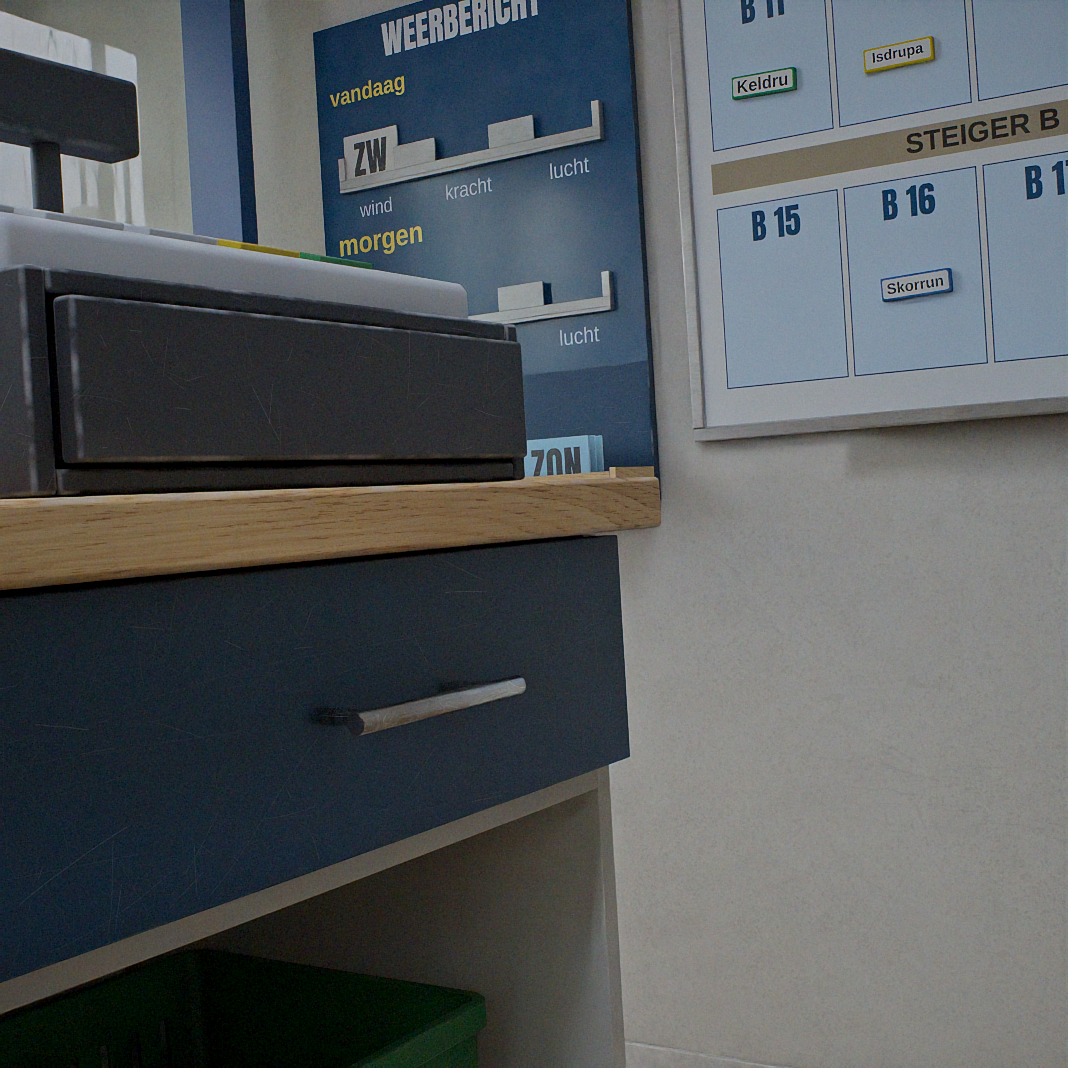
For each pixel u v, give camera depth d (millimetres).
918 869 1949
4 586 582
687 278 2065
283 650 759
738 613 2073
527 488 904
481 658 908
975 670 1896
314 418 785
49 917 628
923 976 1952
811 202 1967
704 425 2065
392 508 791
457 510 841
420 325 889
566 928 1080
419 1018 1072
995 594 1877
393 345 844
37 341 650
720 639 2090
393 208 2338
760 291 2013
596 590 1028
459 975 1135
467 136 2255
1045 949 1863
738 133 2018
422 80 2296
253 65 2510
